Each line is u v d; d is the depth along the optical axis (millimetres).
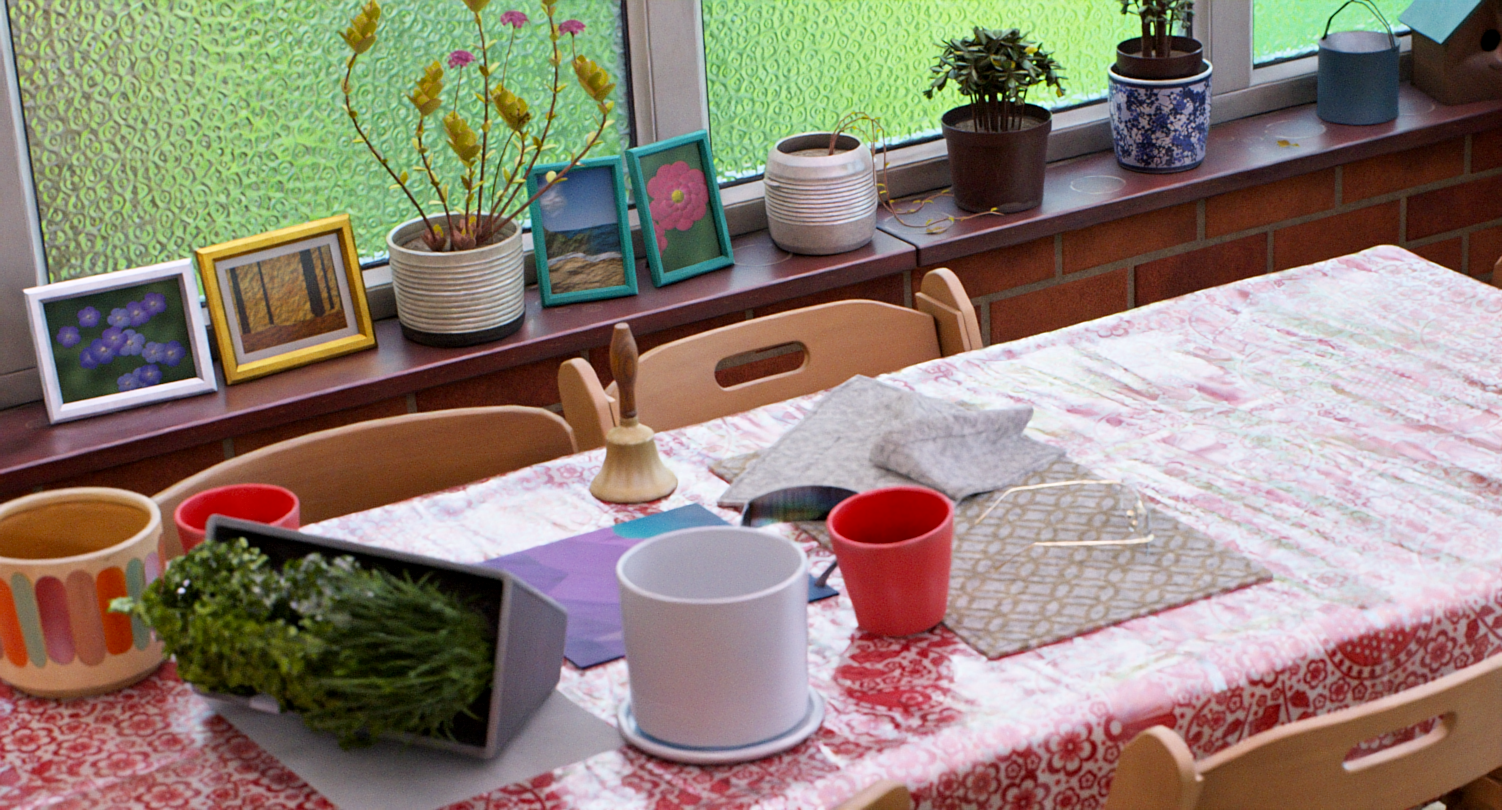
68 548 2993
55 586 2848
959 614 2976
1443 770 2844
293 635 2682
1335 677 2926
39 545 2981
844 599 3022
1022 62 4311
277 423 3914
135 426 3857
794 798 2688
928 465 3208
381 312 4128
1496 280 3690
